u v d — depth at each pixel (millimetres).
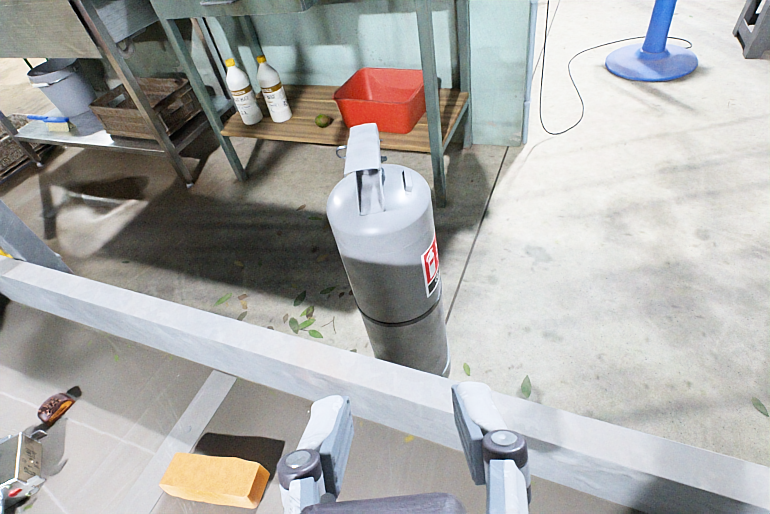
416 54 1738
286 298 1482
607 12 2667
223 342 400
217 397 441
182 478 364
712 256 1315
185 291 1587
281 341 390
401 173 814
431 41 1245
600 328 1212
